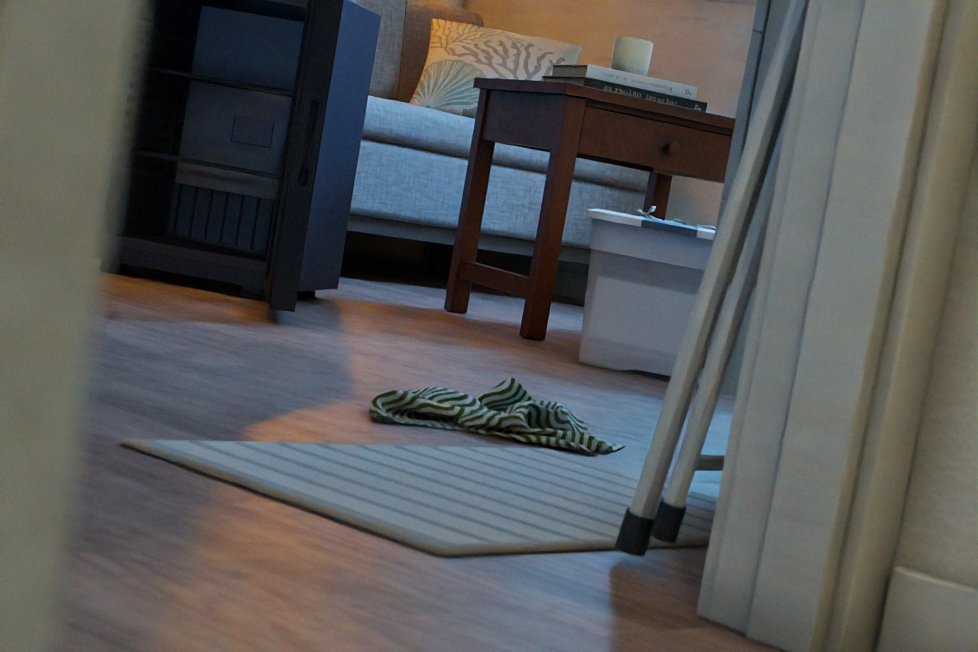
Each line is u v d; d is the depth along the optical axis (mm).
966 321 1354
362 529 1531
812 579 1353
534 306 3796
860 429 1341
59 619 1091
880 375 1338
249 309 3335
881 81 1315
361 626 1211
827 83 1355
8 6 193
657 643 1320
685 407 1548
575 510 1778
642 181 5329
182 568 1277
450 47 5317
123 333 2607
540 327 3812
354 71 3714
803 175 1368
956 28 1299
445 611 1297
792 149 1379
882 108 1314
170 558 1300
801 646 1359
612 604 1422
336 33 3081
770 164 1490
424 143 4656
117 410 1912
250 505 1543
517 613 1332
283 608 1220
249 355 2619
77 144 204
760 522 1393
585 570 1533
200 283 3713
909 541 1383
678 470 1544
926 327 1352
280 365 2567
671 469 2243
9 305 202
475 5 5965
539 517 1707
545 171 5039
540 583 1449
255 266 3533
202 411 2013
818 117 1359
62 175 203
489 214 4900
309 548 1419
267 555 1368
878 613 1391
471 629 1259
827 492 1345
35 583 212
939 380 1367
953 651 1349
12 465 207
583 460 2128
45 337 206
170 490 1543
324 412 2181
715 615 1417
